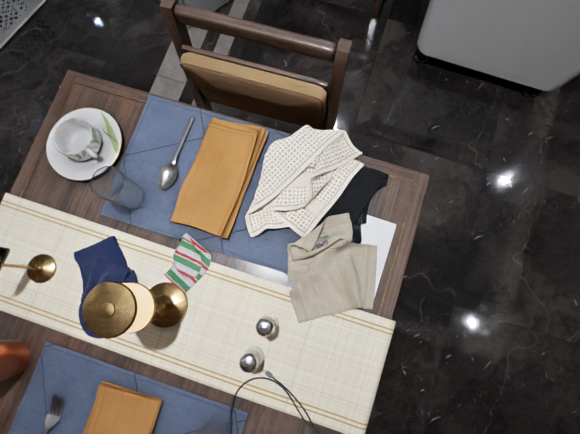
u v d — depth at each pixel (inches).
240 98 37.85
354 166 31.97
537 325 58.28
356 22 69.00
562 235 60.90
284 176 31.40
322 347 30.03
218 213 31.59
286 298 30.79
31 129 66.07
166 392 29.50
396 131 64.80
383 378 57.22
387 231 31.74
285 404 29.23
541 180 62.72
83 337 30.45
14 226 32.32
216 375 29.73
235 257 31.48
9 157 65.13
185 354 30.08
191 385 29.67
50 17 70.37
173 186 32.73
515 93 65.79
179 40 33.74
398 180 32.58
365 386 29.27
